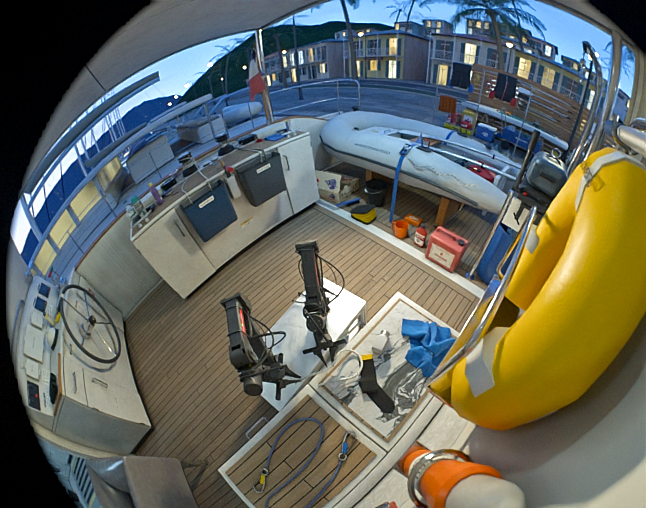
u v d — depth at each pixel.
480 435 0.268
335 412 0.786
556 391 0.102
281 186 1.671
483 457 0.211
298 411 0.777
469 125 4.069
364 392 0.813
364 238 2.026
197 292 1.695
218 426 1.097
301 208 2.147
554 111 3.027
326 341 0.701
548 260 0.304
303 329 1.072
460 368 0.277
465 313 1.590
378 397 0.813
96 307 0.984
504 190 2.306
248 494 0.553
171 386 1.201
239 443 1.054
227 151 1.496
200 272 1.586
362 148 1.800
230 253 1.780
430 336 0.933
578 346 0.095
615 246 0.077
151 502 0.304
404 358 0.906
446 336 0.952
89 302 0.889
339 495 0.595
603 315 0.083
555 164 0.796
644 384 0.058
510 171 1.817
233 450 1.020
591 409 0.102
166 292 1.694
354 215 2.150
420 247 1.960
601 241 0.088
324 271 1.810
